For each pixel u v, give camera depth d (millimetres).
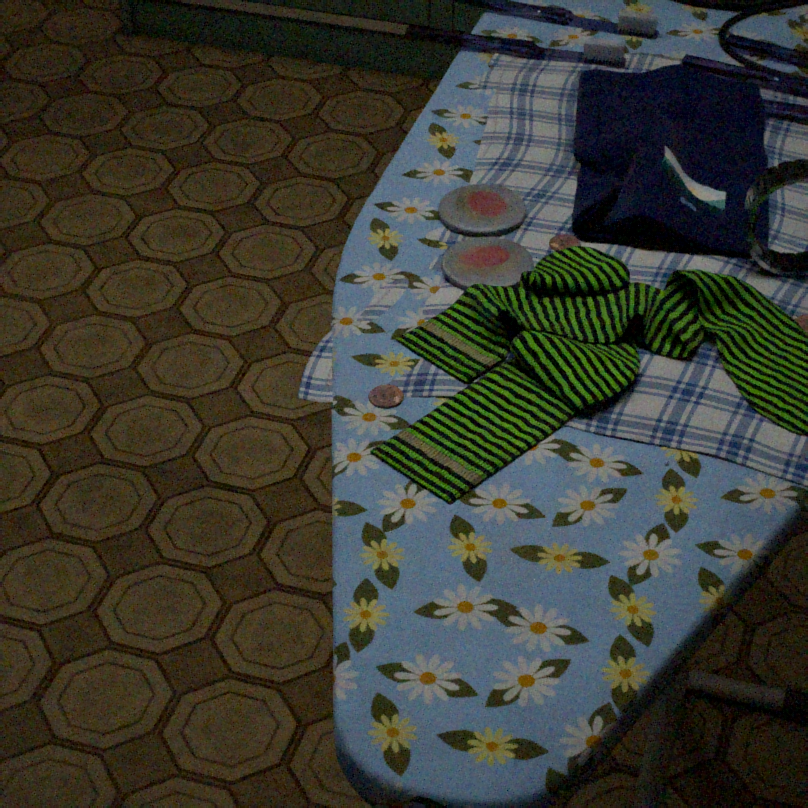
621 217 1116
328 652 2050
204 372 2464
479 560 901
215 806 1876
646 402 1000
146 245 2713
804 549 2187
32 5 3356
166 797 1885
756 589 2132
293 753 1933
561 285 1067
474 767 796
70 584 2137
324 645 2059
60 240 2724
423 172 1196
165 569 2157
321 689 2006
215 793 1889
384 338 1049
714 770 1915
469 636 860
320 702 1990
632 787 1897
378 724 816
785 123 1248
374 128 2993
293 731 1957
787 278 1098
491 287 1072
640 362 1029
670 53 1332
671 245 1126
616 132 1179
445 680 837
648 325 1042
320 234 2738
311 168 2891
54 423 2376
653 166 1134
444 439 973
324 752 1934
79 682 2013
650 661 847
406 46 3104
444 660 847
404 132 2982
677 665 865
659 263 1110
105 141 2958
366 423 987
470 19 3019
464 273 1090
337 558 903
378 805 804
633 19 1346
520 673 841
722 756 1930
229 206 2800
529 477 952
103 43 3234
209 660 2040
